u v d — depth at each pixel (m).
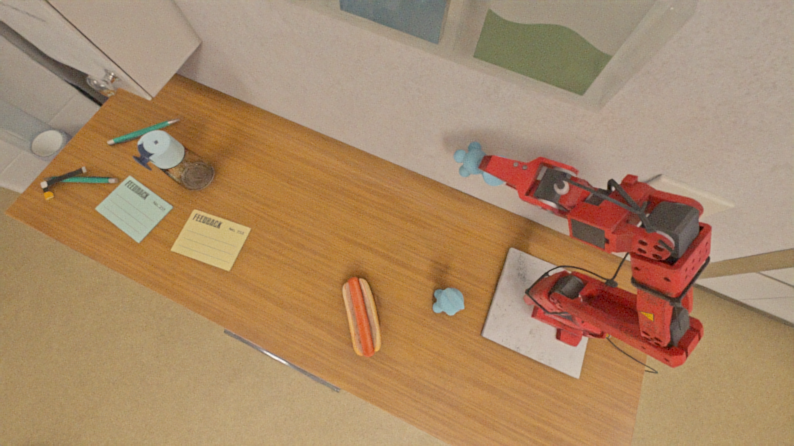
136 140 0.631
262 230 0.576
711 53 0.232
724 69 0.238
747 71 0.233
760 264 0.420
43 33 0.414
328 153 0.628
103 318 1.274
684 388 1.224
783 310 1.172
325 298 0.539
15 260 1.343
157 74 0.476
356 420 1.173
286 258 0.560
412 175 0.616
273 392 1.199
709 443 1.166
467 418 0.485
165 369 1.218
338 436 1.156
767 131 0.265
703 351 1.268
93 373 1.210
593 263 0.565
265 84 0.564
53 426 1.153
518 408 0.490
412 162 0.590
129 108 0.655
